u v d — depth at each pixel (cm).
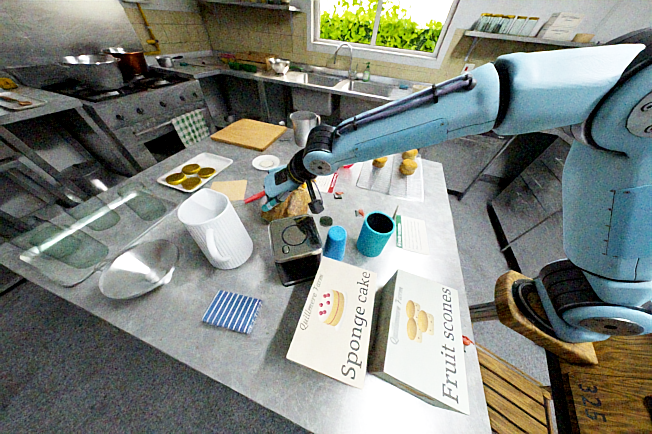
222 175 74.0
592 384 37.1
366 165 87.0
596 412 34.6
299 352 28.8
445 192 77.0
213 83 263.8
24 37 125.8
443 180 83.0
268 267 48.8
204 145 88.8
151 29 185.2
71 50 144.8
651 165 19.3
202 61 219.9
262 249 52.3
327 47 205.6
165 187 66.9
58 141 151.7
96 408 87.7
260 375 34.2
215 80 265.3
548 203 136.8
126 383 94.1
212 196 41.7
